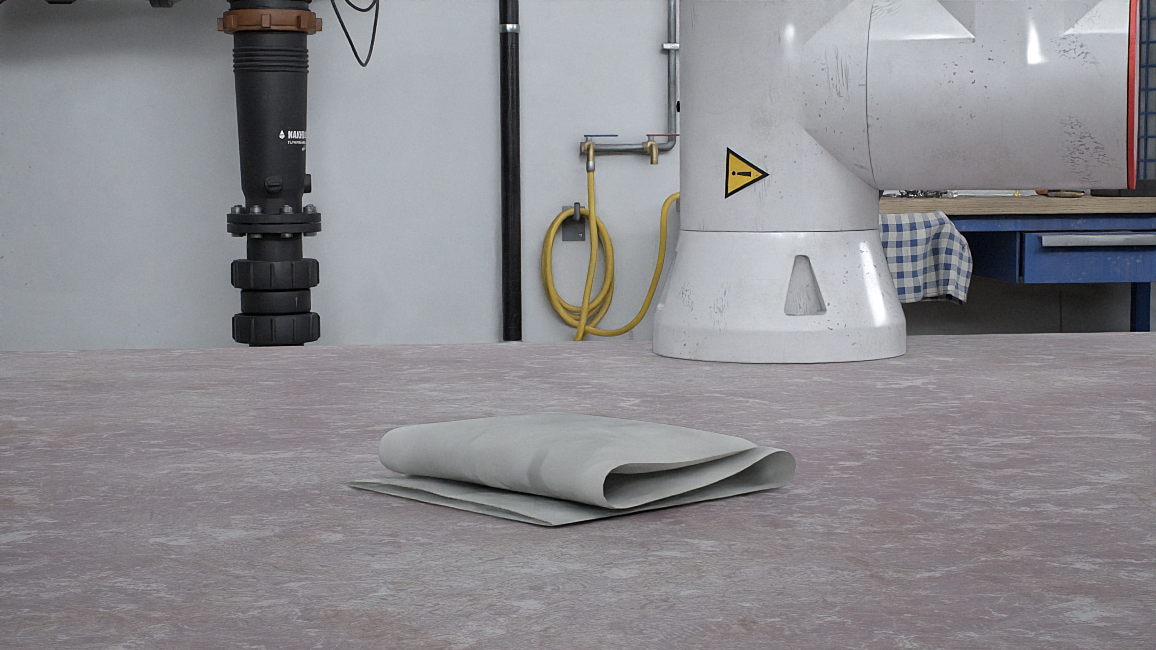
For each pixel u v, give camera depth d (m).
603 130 4.911
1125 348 1.124
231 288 4.861
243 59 4.380
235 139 4.832
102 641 0.437
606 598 0.477
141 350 1.154
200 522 0.585
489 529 0.570
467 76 4.870
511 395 0.909
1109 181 1.037
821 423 0.802
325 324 4.889
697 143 1.082
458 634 0.441
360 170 4.865
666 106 4.920
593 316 4.947
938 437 0.758
